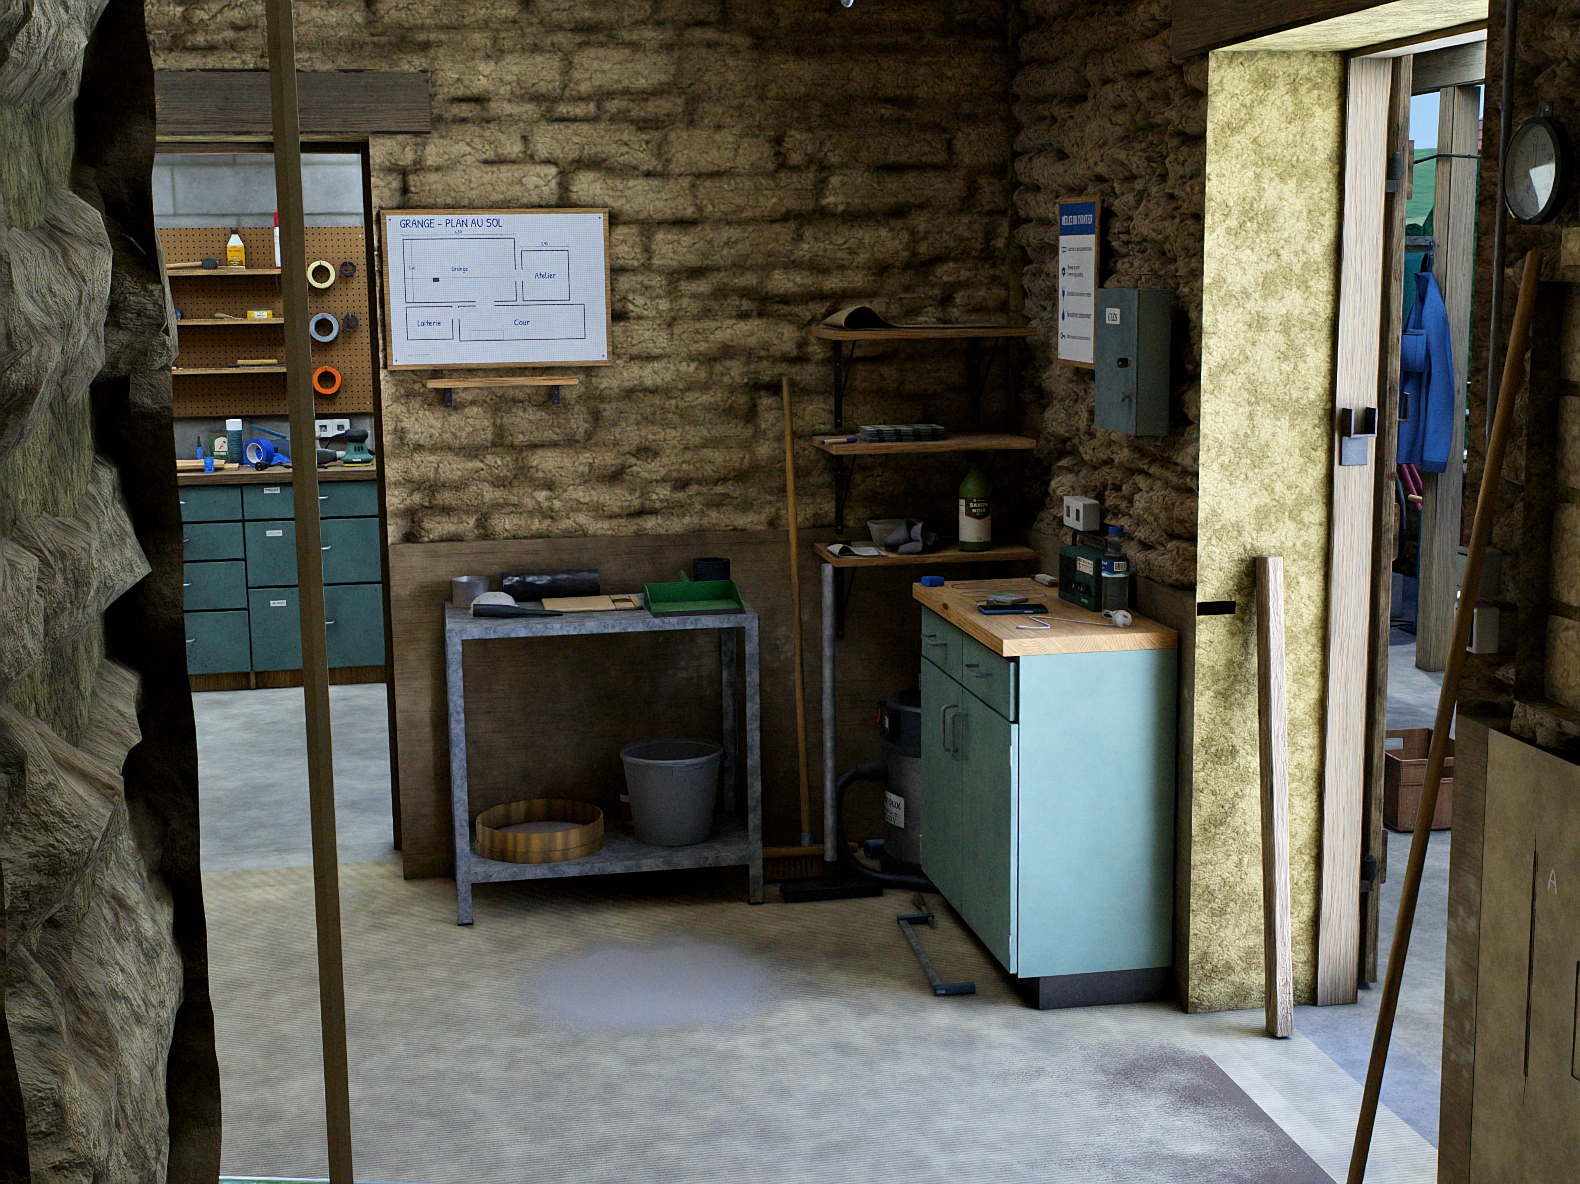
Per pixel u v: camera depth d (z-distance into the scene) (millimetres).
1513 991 3138
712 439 5536
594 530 5503
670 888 5445
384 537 5681
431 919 5214
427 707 5490
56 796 489
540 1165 3793
